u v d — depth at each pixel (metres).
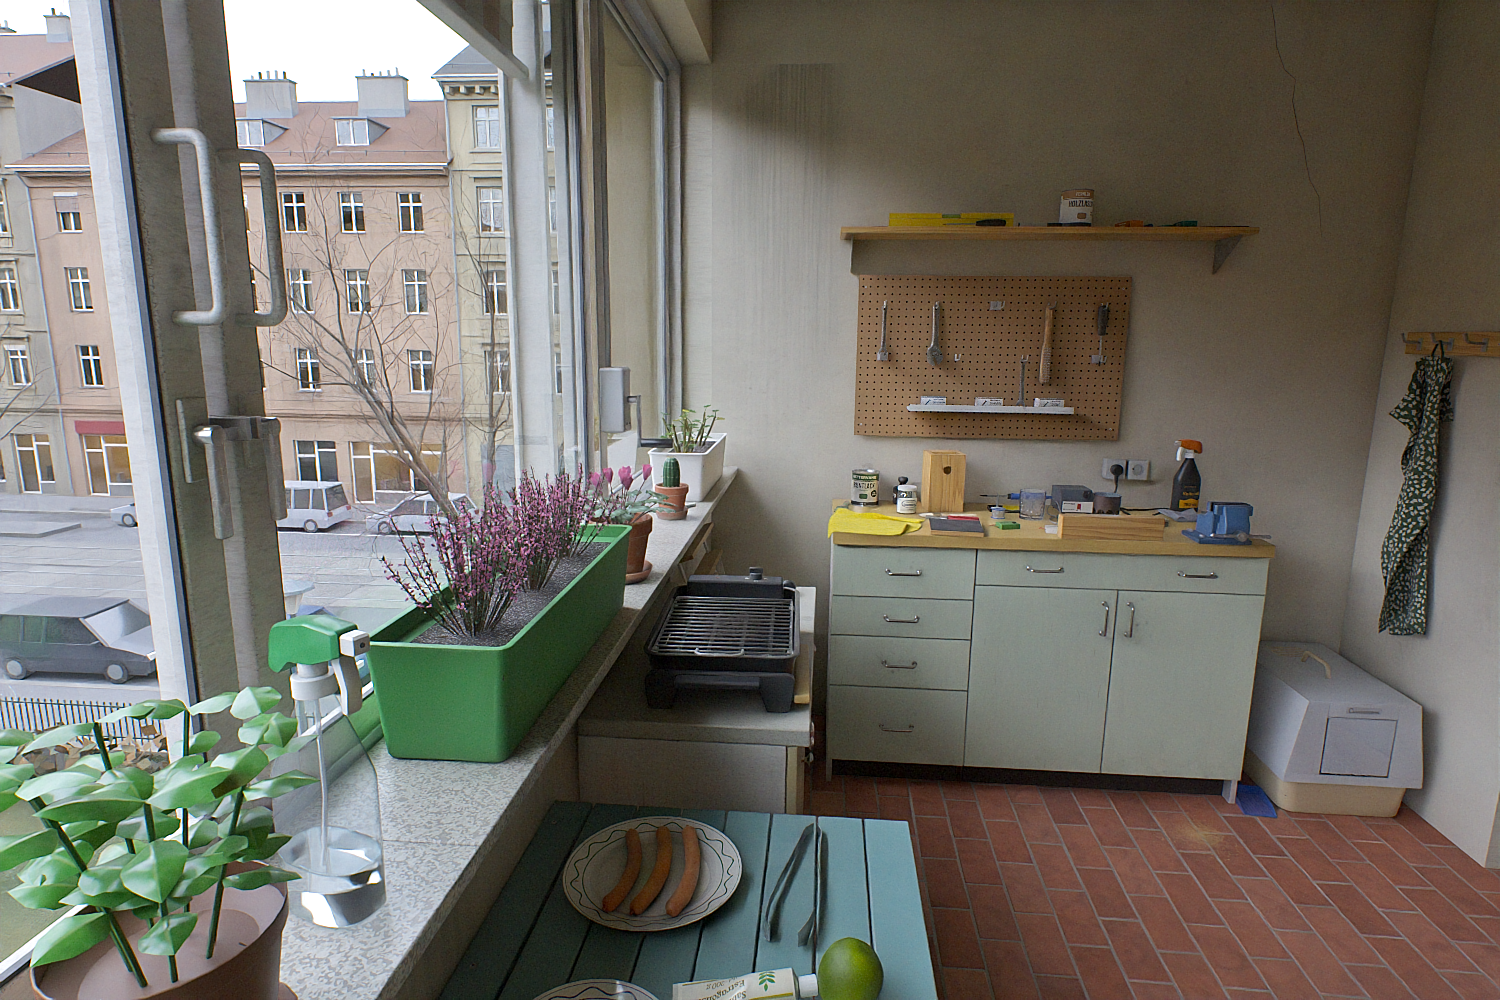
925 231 2.632
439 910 0.695
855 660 2.604
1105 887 2.205
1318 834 2.454
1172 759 2.578
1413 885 2.227
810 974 0.955
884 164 2.794
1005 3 2.672
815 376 2.947
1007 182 2.772
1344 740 2.833
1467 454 2.405
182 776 0.455
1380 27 2.596
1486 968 1.935
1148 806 2.590
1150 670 2.531
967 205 2.797
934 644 2.572
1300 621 2.966
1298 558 2.925
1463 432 2.422
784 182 2.832
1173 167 2.721
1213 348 2.817
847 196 2.823
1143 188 2.741
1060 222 2.661
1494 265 2.326
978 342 2.854
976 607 2.539
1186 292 2.790
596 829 1.228
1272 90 2.655
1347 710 2.465
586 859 1.133
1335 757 2.800
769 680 1.424
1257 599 2.463
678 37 2.525
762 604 1.781
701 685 1.400
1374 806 2.534
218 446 0.686
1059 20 2.668
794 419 2.982
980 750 2.626
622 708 1.447
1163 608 2.491
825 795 2.630
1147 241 2.770
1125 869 2.280
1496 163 2.328
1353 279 2.739
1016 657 2.558
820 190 2.827
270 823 0.521
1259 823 2.508
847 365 2.930
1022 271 2.822
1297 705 2.518
